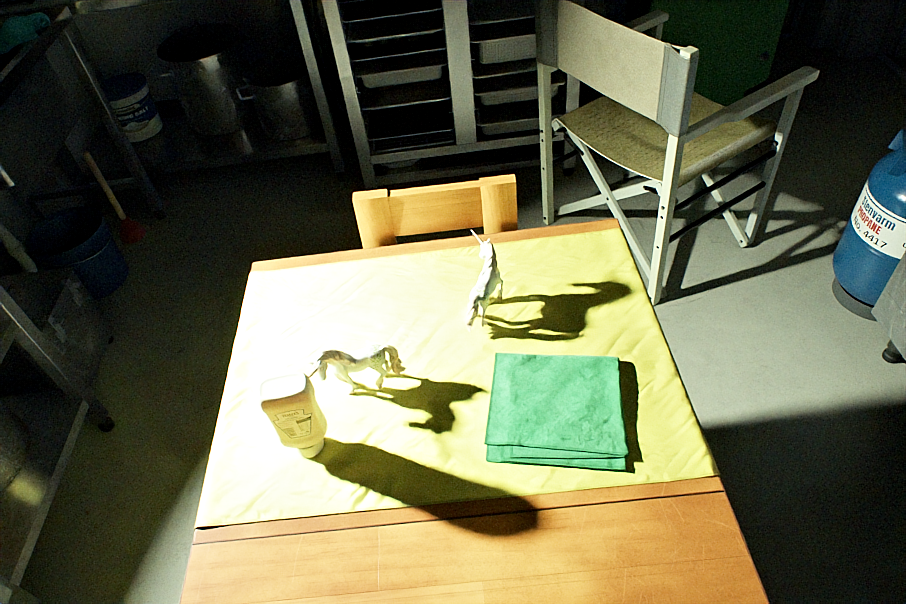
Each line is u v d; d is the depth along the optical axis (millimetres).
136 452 1884
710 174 2146
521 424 896
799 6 3041
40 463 1688
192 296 2325
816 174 2393
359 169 2762
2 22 2059
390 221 1192
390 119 2544
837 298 1970
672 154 1620
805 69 1736
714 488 811
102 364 2143
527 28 2391
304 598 775
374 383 985
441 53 2244
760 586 726
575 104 2336
